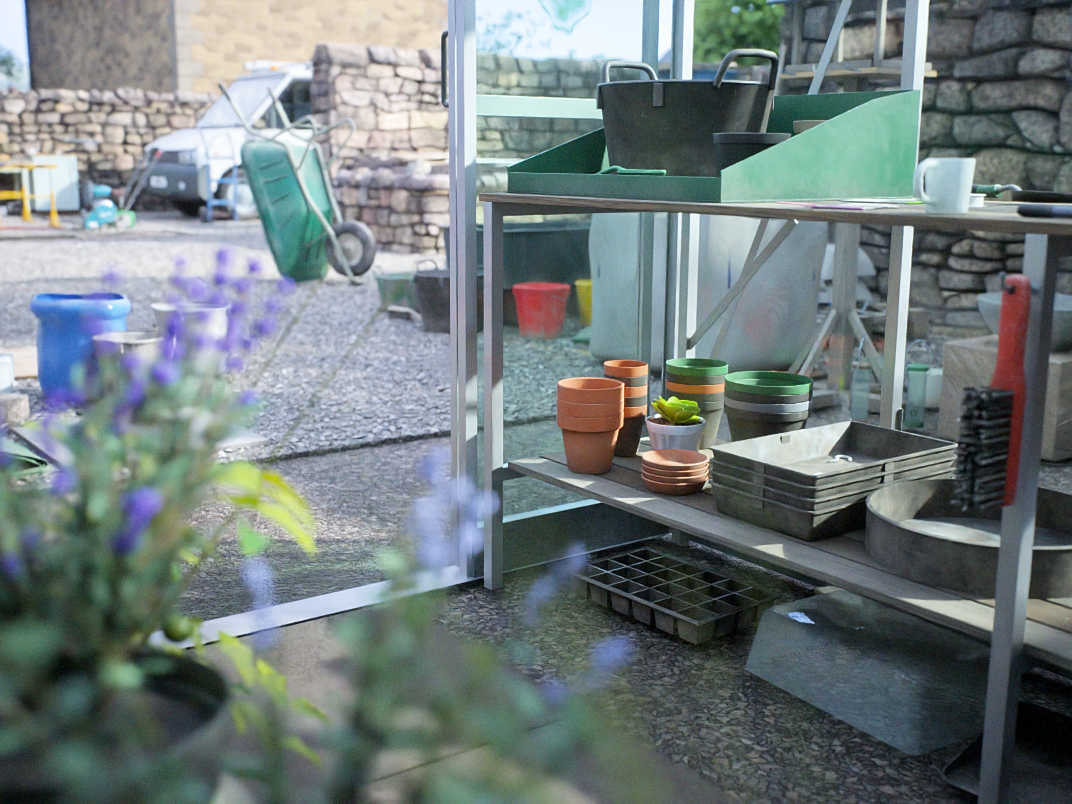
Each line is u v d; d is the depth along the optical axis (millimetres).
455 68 2400
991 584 1712
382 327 6300
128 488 641
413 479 3427
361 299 7514
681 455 2300
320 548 2822
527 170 2383
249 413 677
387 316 6720
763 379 2445
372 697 458
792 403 2295
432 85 12531
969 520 2044
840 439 2285
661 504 2157
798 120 2376
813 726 1955
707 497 2203
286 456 3633
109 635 605
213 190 15634
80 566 677
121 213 14430
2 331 6087
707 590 2388
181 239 12616
